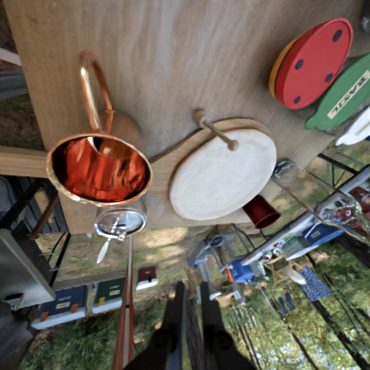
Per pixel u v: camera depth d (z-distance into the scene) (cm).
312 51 14.9
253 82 20.7
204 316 8.5
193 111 21.0
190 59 16.8
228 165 29.2
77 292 217.5
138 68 16.0
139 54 15.3
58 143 10.0
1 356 53.1
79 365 329.5
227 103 21.7
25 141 85.8
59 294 209.7
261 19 16.3
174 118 20.9
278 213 40.3
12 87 35.8
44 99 15.5
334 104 21.0
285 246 166.8
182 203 32.5
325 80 17.6
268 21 16.6
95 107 9.8
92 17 12.8
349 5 17.8
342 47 15.5
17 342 57.4
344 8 17.9
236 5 14.9
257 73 20.1
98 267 223.8
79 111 17.1
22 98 73.1
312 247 155.1
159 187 28.1
